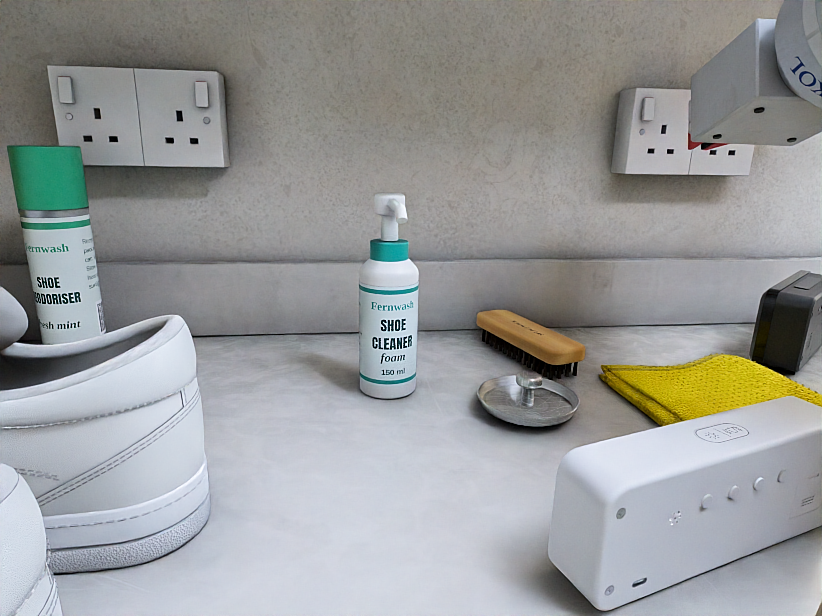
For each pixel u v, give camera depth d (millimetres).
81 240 477
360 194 597
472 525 309
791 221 677
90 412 244
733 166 610
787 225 678
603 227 646
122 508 263
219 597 257
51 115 536
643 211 647
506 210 624
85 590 259
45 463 247
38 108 533
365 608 252
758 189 659
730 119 399
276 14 538
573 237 644
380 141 585
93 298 495
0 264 551
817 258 678
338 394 467
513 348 551
